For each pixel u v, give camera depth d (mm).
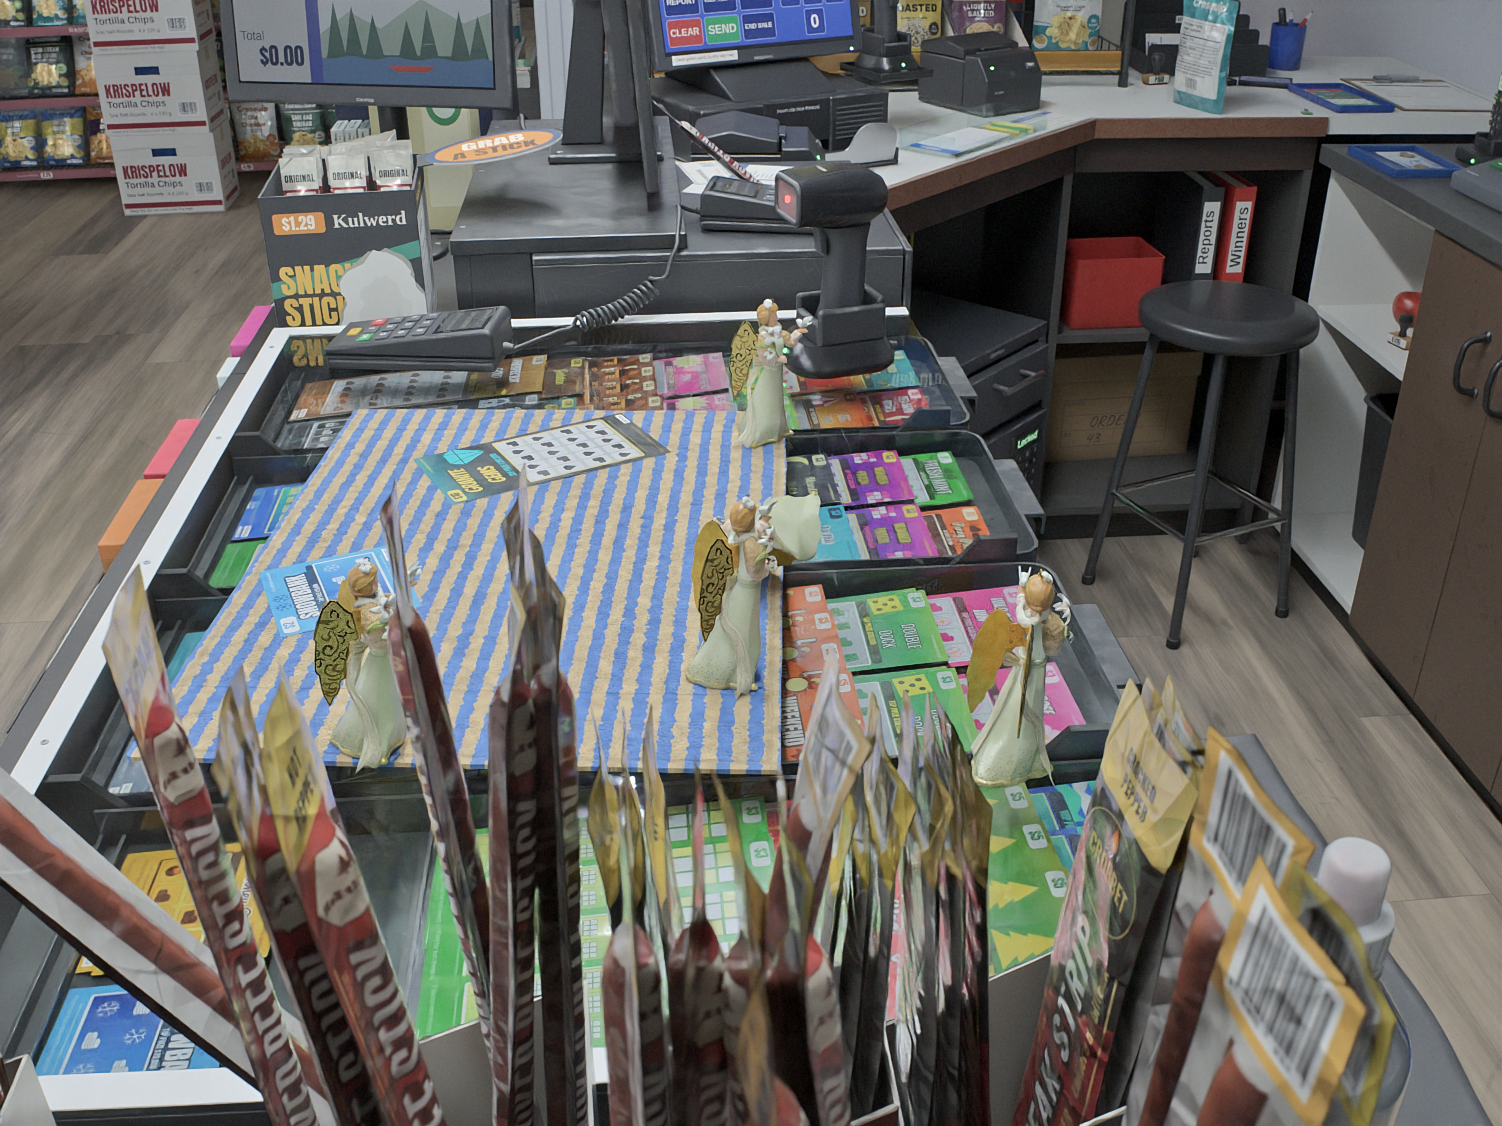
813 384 1519
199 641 995
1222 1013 313
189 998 512
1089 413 3327
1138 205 3458
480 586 1061
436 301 1765
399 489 1203
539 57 2386
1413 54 3241
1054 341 2957
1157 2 3187
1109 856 521
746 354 1251
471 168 2015
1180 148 2779
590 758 878
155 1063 731
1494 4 2914
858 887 483
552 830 450
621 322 1566
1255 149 2791
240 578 1178
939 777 491
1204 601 3012
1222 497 3213
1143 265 2944
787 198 1365
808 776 386
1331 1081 274
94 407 3953
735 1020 331
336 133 2007
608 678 954
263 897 353
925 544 1203
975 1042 523
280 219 1538
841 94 2404
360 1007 385
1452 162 2574
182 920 824
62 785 875
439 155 1658
